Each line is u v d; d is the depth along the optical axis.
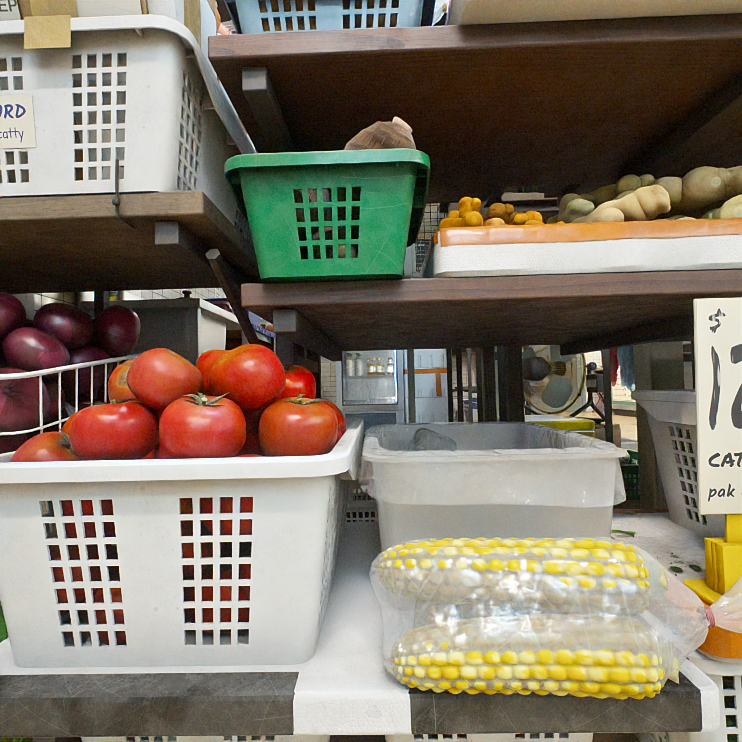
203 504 0.372
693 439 0.572
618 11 0.445
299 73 0.485
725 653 0.377
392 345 0.995
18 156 0.466
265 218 0.453
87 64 0.458
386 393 4.682
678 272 0.472
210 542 0.390
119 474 0.343
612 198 0.640
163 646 0.368
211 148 0.568
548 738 0.467
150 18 0.439
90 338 0.610
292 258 0.458
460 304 0.498
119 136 0.488
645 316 0.631
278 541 0.359
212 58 0.461
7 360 0.527
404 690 0.334
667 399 0.589
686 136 0.589
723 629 0.378
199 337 1.592
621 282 0.473
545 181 0.762
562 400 2.208
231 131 0.582
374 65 0.476
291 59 0.464
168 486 0.357
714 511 0.413
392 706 0.330
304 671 0.359
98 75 0.458
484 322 0.652
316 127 0.587
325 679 0.348
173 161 0.477
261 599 0.363
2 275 0.685
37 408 0.505
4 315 0.530
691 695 0.325
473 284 0.477
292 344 0.776
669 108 0.564
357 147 0.454
